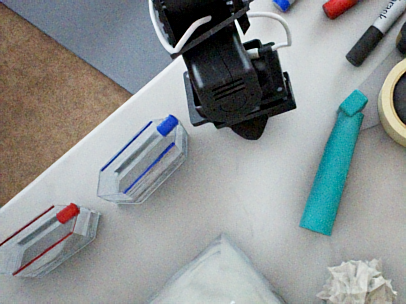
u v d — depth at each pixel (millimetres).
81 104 1805
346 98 1007
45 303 1014
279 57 1061
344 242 1024
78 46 1812
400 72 1002
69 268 1021
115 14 1823
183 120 1049
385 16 1049
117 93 1808
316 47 1062
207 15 860
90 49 1811
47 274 1020
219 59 842
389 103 996
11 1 1829
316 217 982
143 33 1816
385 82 1000
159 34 858
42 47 1825
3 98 1808
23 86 1812
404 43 1015
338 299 959
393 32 1065
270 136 1045
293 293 1015
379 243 1024
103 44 1813
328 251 1023
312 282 1017
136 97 1054
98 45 1812
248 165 1039
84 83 1812
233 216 1030
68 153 1044
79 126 1798
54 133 1795
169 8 826
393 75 1001
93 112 1802
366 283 950
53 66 1818
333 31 1066
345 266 969
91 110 1803
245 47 984
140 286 1017
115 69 1804
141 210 1031
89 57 1808
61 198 1034
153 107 1051
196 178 1037
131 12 1824
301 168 1039
